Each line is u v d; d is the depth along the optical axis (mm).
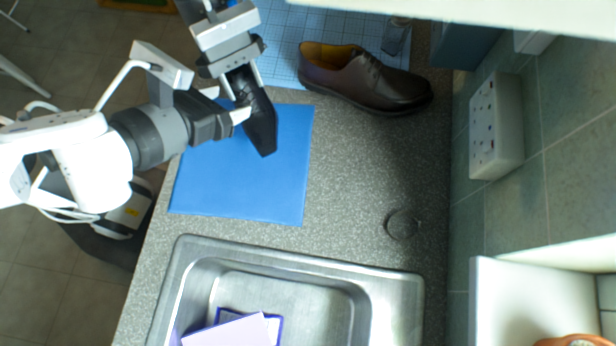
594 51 346
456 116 734
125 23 2056
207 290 786
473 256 552
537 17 170
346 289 769
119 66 1949
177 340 665
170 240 688
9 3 2148
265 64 822
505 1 165
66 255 1591
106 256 1415
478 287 479
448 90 784
